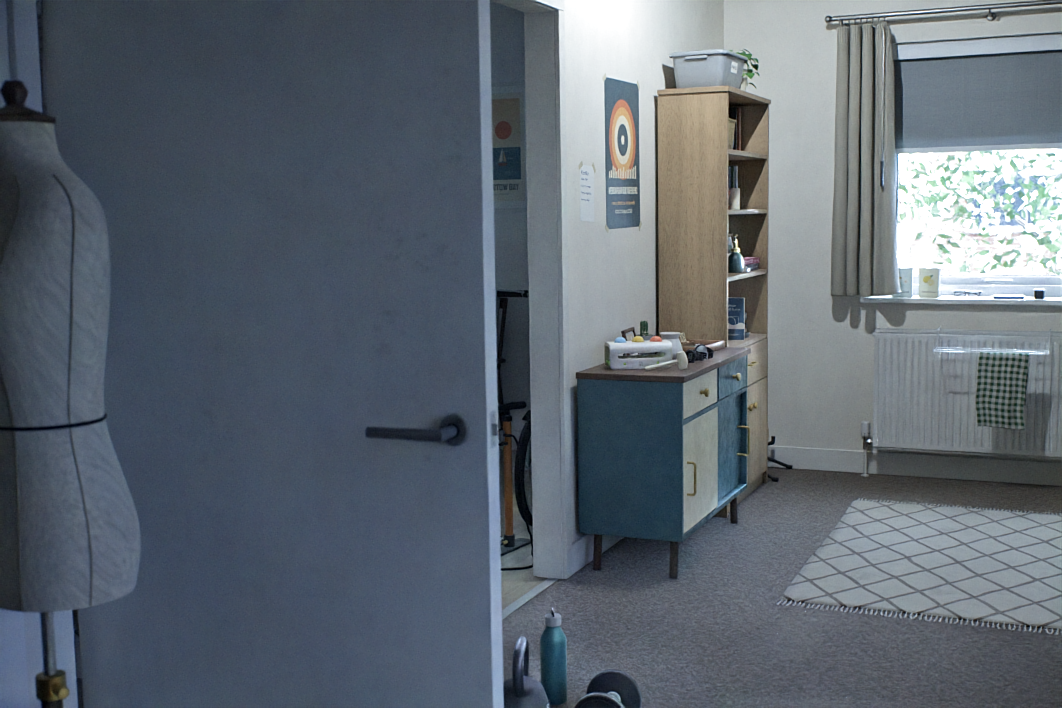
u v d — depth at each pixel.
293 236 2.105
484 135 1.969
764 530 5.304
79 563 1.762
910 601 4.295
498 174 7.064
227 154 2.135
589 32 4.736
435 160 1.993
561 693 3.455
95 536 1.776
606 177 4.950
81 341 1.769
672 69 5.697
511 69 6.975
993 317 6.102
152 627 2.308
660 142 5.461
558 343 4.547
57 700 1.922
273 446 2.166
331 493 2.133
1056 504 5.677
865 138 6.074
